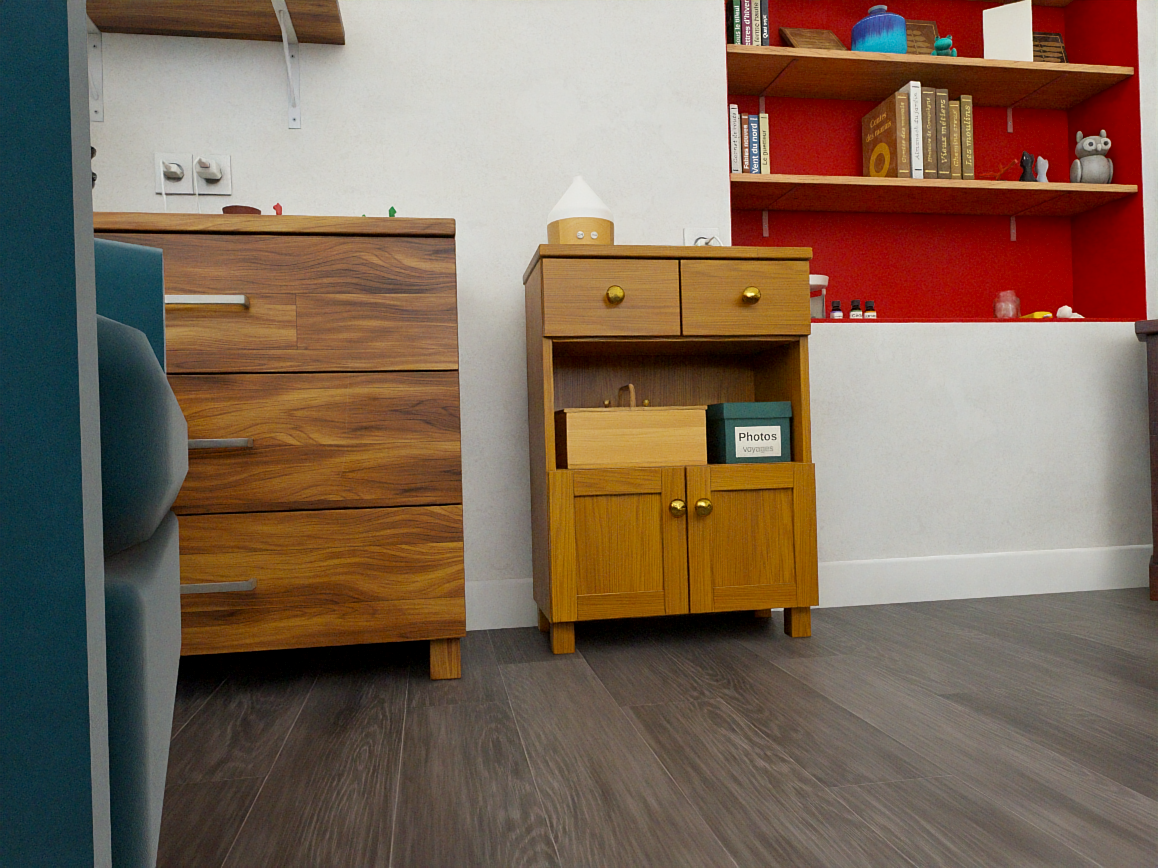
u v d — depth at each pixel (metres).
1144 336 1.924
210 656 1.602
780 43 2.165
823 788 0.915
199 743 1.115
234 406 1.311
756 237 2.148
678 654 1.517
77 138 0.250
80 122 0.258
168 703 0.495
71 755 0.243
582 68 1.834
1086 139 2.116
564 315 1.522
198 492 1.301
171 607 0.573
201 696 1.335
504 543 1.795
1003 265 2.268
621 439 1.595
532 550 1.772
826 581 1.906
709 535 1.564
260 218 1.315
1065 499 2.027
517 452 1.801
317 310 1.334
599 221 1.602
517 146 1.808
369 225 1.343
